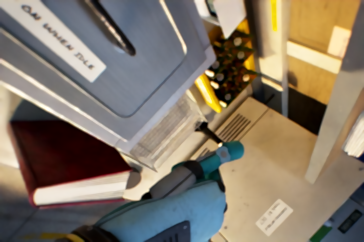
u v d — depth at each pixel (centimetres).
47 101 21.9
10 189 124.8
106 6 19.7
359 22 17.2
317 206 60.1
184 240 15.5
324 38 52.2
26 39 17.6
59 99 22.5
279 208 63.5
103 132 28.4
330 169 62.1
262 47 66.9
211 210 16.3
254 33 63.8
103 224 12.6
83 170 34.3
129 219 12.7
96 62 22.0
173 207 14.3
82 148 38.6
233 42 53.1
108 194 39.2
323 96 69.0
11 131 36.2
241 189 69.7
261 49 68.0
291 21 55.4
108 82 24.1
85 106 24.1
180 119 66.2
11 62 17.8
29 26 17.2
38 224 153.9
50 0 17.1
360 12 16.6
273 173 67.7
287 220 61.7
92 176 33.9
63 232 175.7
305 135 68.1
